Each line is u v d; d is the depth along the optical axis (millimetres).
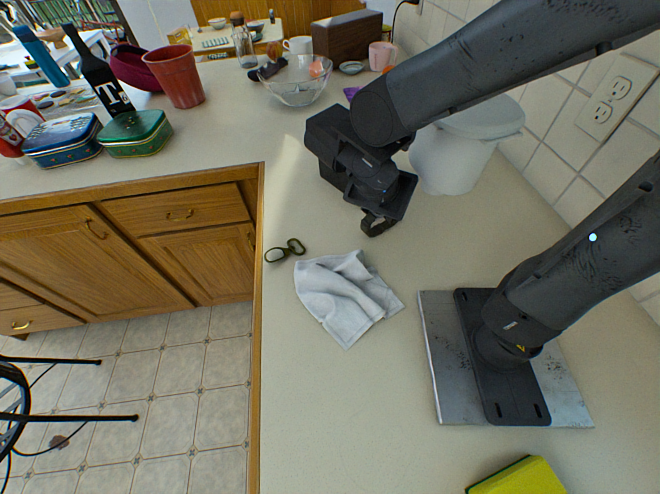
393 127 255
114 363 1310
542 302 240
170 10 2609
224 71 1150
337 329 424
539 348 320
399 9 1148
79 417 947
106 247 916
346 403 362
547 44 142
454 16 779
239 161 726
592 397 346
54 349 1371
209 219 871
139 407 1183
